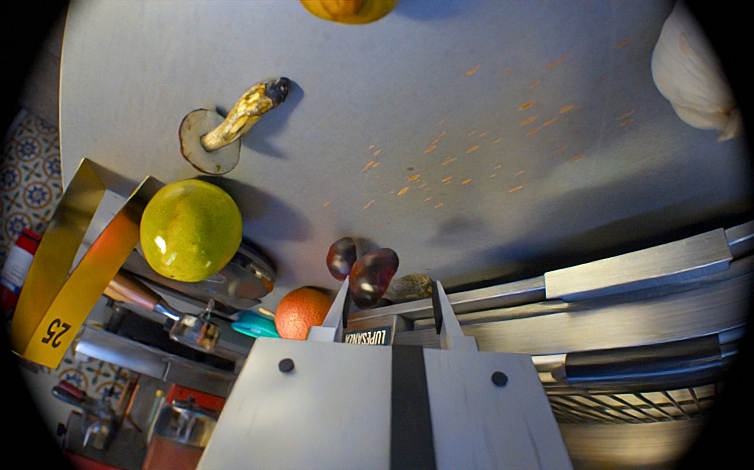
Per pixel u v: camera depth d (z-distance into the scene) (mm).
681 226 188
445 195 206
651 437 304
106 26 138
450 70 136
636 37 108
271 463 92
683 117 103
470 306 274
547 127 151
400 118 162
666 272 155
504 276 283
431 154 179
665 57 91
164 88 168
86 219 250
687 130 134
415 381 116
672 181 161
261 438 99
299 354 130
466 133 163
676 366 120
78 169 231
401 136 172
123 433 1059
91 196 253
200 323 460
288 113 171
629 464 306
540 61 125
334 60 141
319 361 127
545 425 104
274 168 212
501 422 106
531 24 114
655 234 200
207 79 160
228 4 125
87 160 240
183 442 526
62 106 190
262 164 211
